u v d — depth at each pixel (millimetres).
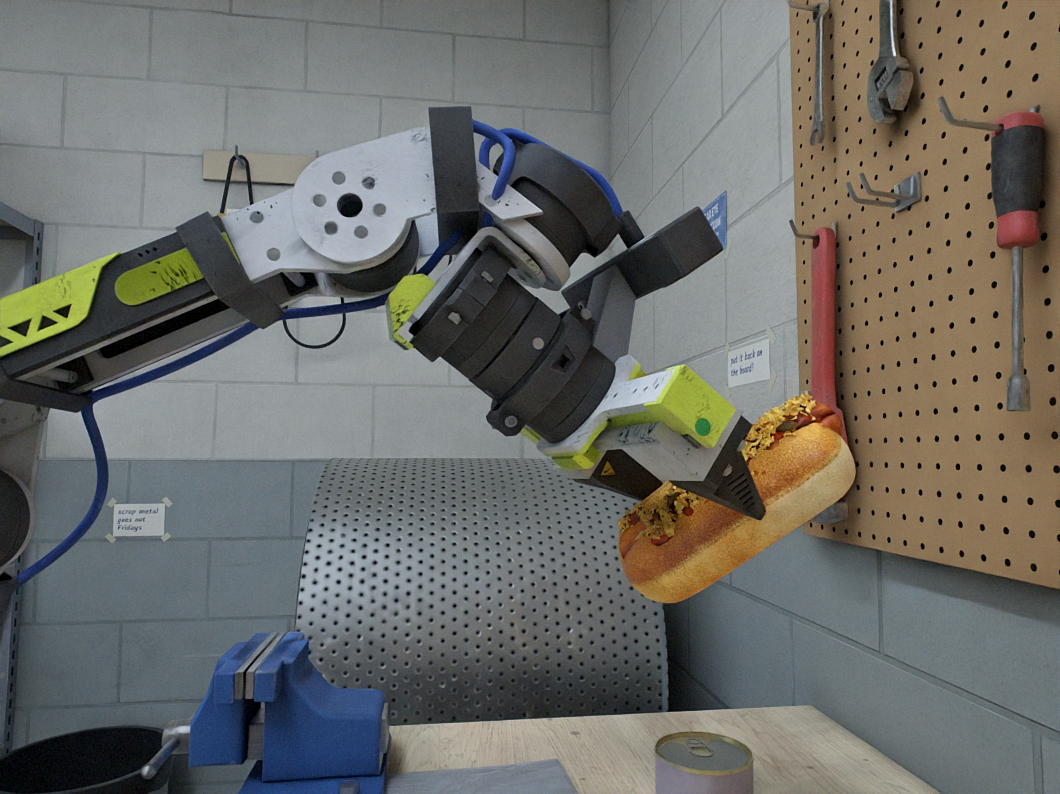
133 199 1845
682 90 1436
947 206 649
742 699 1117
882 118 703
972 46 621
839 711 851
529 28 2036
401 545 1119
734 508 362
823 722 849
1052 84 539
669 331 1494
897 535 712
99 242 1824
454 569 1105
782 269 1008
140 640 1765
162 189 1857
